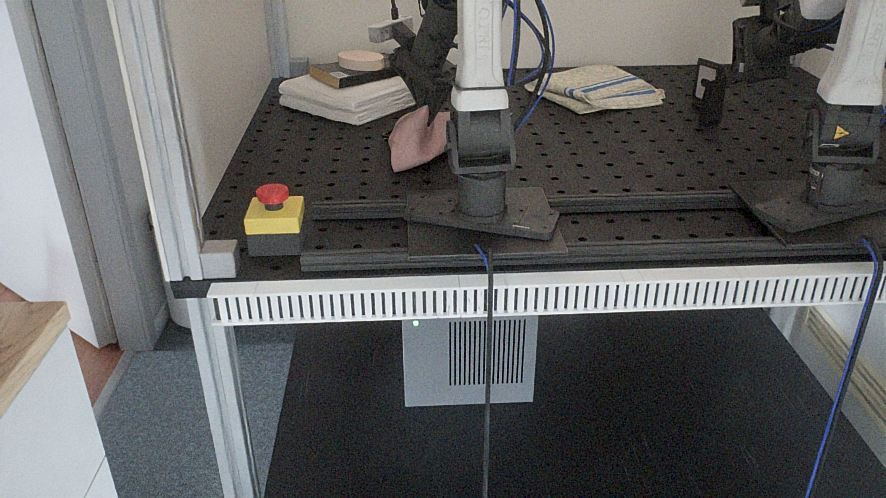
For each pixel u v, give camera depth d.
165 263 0.927
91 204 1.993
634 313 1.944
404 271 0.956
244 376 2.105
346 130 1.409
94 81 1.855
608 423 1.584
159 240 0.911
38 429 0.796
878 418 1.736
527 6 1.704
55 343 0.836
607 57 1.768
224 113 1.248
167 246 0.916
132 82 0.820
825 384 1.971
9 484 0.739
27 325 0.816
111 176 1.953
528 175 1.220
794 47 1.164
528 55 1.757
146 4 0.783
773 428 1.568
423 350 1.565
